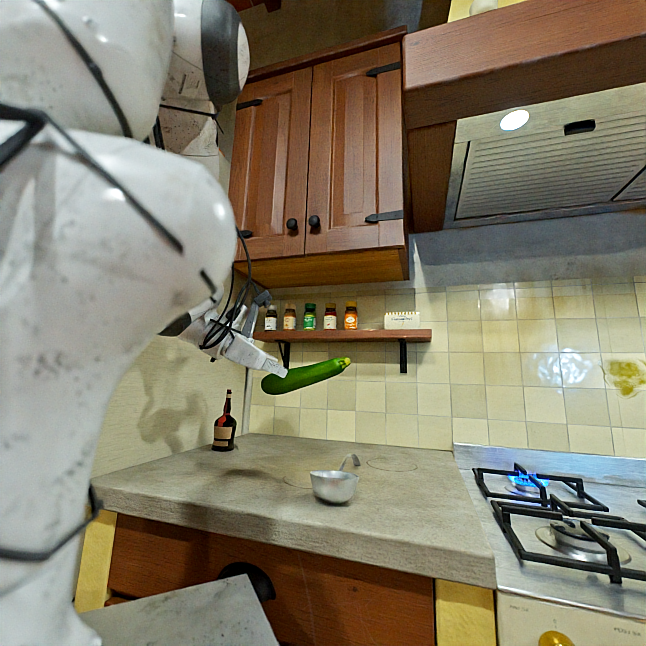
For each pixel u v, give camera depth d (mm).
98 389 183
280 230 966
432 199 919
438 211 982
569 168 787
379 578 442
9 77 193
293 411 1138
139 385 748
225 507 500
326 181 942
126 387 715
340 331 1028
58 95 215
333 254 914
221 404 1049
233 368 1121
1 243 152
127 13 230
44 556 152
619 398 869
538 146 717
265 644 291
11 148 149
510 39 537
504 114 629
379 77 957
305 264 991
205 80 378
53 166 159
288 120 1040
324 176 948
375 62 972
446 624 410
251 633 303
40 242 152
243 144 1067
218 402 1034
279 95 1072
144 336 198
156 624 311
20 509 150
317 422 1105
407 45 596
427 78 570
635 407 855
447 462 828
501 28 546
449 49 568
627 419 855
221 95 400
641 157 742
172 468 696
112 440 680
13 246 152
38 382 154
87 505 577
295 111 1028
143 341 202
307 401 1130
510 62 530
